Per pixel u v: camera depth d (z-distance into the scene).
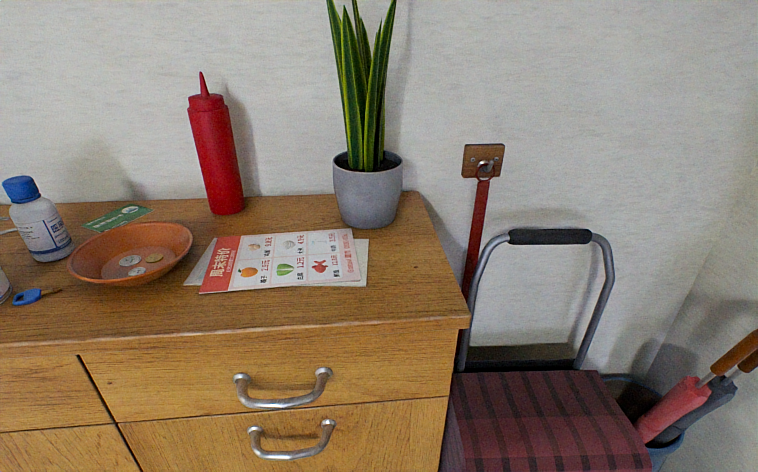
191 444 0.553
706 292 0.935
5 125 0.634
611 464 0.704
